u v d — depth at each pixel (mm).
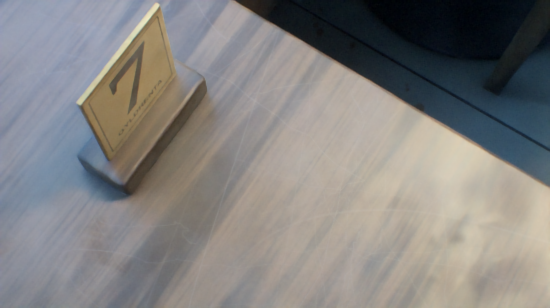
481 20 1352
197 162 499
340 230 486
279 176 496
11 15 529
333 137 505
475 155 502
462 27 1350
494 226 488
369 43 1361
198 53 522
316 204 491
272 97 513
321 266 479
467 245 484
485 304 473
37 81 515
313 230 486
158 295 473
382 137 505
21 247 481
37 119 507
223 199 491
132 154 479
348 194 493
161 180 495
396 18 1359
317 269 478
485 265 480
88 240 483
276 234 485
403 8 1362
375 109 511
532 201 493
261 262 479
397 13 1361
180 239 483
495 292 475
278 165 498
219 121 507
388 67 1348
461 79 1342
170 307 471
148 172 496
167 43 456
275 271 478
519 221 489
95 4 532
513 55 1220
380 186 495
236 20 530
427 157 501
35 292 473
